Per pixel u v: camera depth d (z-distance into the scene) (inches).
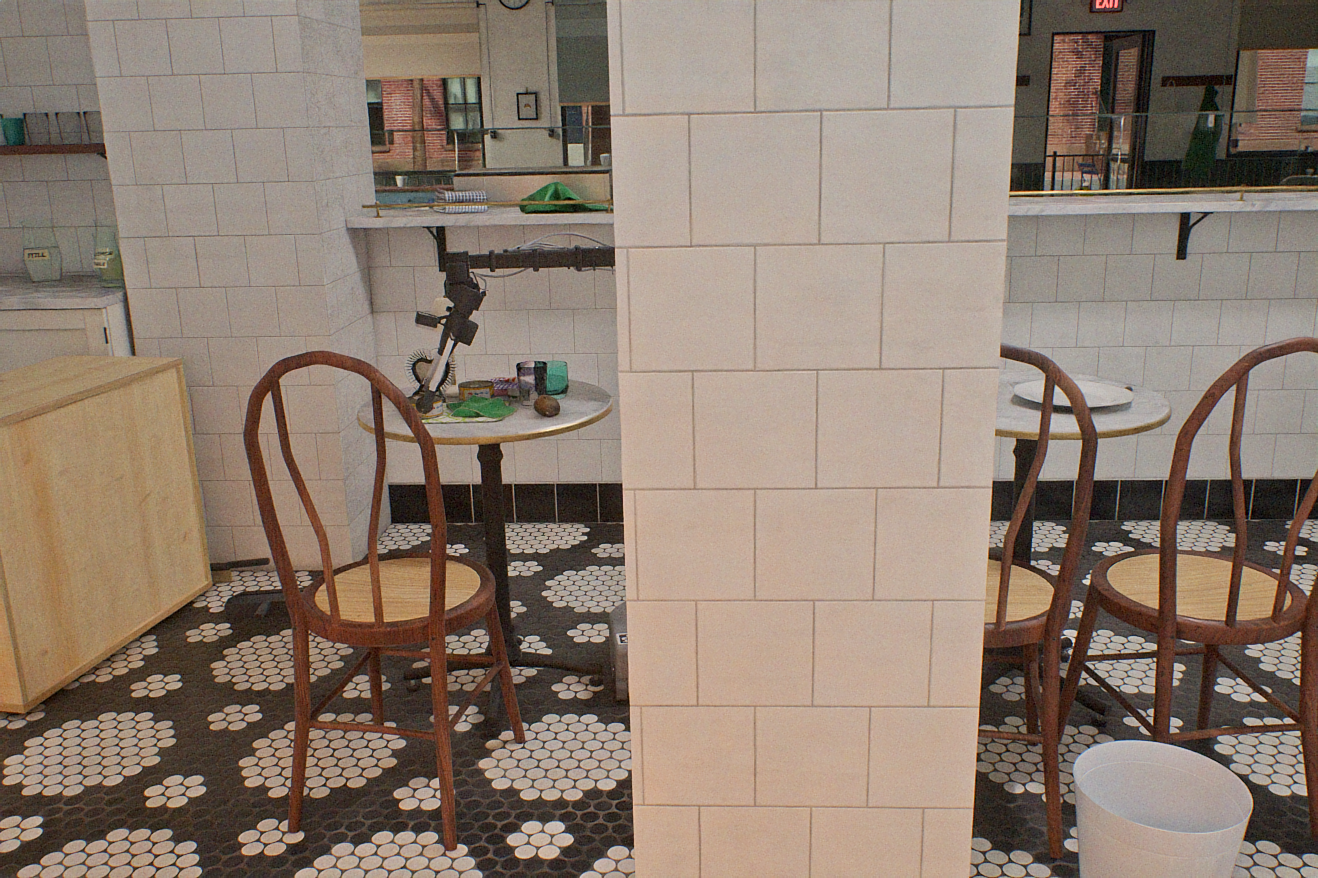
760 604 58.92
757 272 54.35
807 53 51.60
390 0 448.34
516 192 156.62
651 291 54.85
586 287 152.01
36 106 149.24
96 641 119.73
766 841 62.66
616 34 51.79
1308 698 86.14
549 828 91.15
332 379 138.75
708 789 61.97
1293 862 84.95
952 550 57.61
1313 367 150.04
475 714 109.08
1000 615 83.24
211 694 114.16
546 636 125.35
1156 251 147.07
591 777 98.12
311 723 90.47
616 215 53.97
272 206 133.47
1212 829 78.76
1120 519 156.63
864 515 57.34
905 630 58.90
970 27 50.96
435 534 83.52
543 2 445.70
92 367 127.23
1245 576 91.88
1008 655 109.33
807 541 57.86
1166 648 84.18
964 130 52.15
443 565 84.64
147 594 127.68
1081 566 141.22
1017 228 147.17
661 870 63.49
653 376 55.97
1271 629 83.27
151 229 134.92
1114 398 100.67
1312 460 153.38
